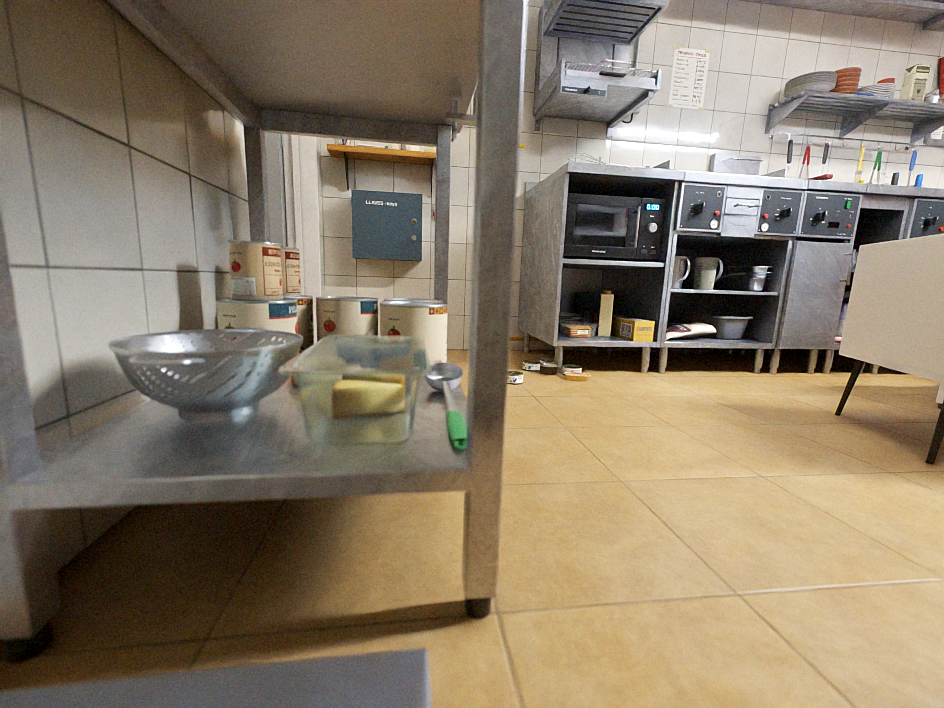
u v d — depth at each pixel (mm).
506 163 438
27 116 541
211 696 340
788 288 2042
